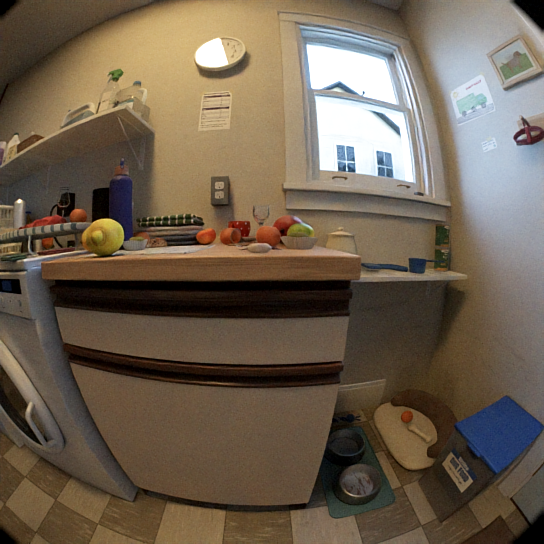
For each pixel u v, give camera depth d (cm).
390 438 75.6
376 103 87.1
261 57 78.5
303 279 33.2
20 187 84.6
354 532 36.6
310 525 43.3
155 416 39.8
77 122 56.7
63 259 34.7
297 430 40.4
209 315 35.7
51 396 35.0
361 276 76.8
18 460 33.0
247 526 43.9
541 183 33.4
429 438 65.6
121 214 55.3
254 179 89.5
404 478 55.3
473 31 26.6
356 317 99.5
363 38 75.5
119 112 59.0
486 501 22.5
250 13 71.1
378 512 42.8
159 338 36.6
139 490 51.8
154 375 38.2
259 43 76.5
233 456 41.9
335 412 107.1
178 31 72.6
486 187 64.1
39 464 39.7
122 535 27.8
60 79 72.1
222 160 87.9
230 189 90.0
